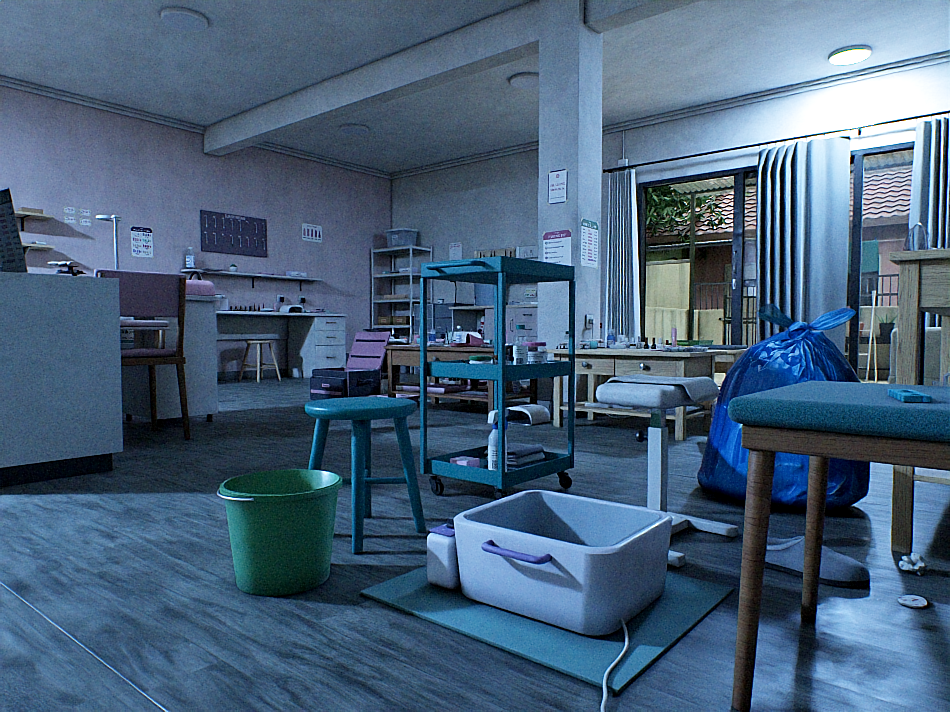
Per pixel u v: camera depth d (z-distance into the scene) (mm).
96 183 6334
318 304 8363
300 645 1162
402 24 4732
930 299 1603
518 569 1245
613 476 2522
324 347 7747
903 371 1639
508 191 7968
